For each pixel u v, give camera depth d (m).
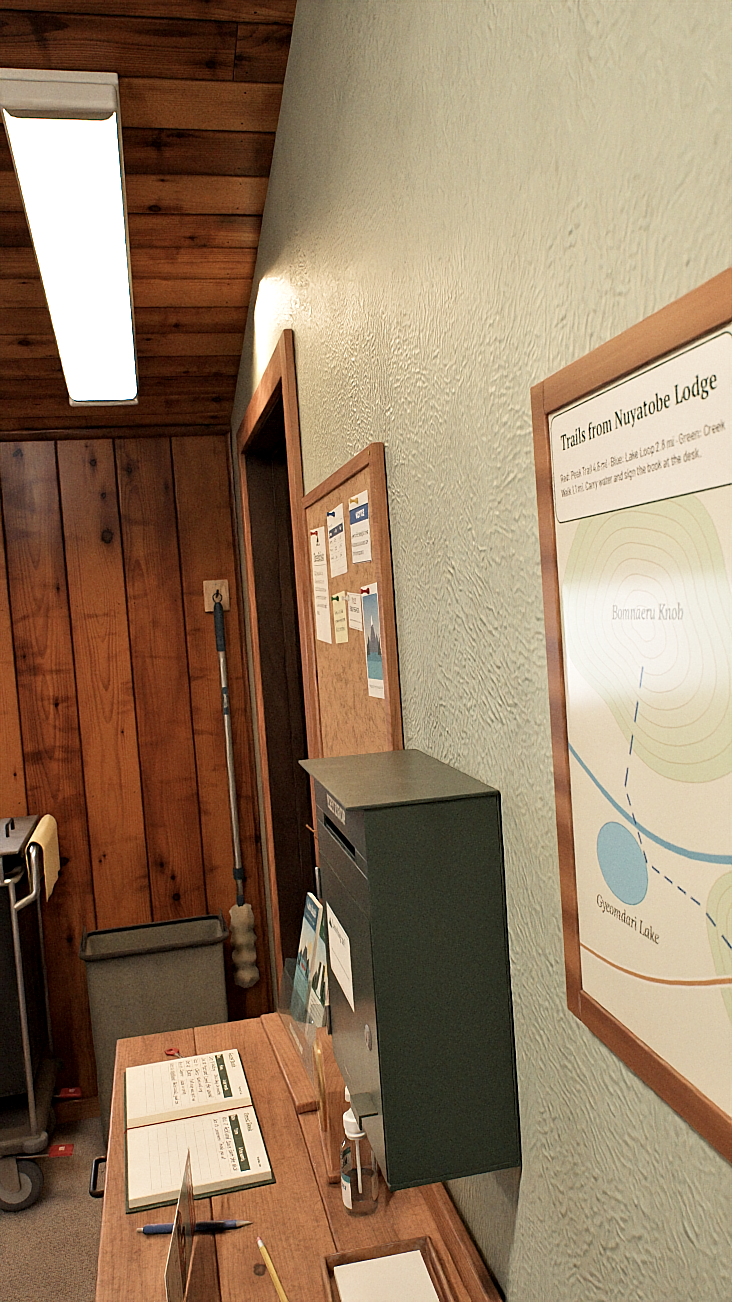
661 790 0.556
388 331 1.130
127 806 3.153
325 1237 1.150
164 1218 1.207
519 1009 0.870
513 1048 0.888
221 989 2.980
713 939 0.514
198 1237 1.166
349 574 1.399
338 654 1.533
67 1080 3.145
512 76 0.723
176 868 3.194
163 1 1.488
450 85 0.858
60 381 2.727
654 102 0.536
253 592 2.793
